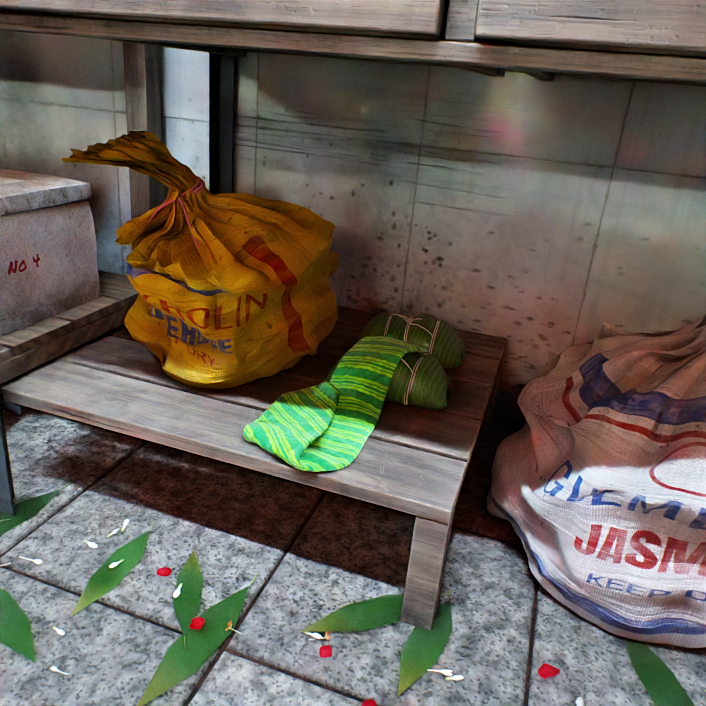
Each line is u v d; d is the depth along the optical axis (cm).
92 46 119.2
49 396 77.8
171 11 50.3
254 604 71.1
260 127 113.7
